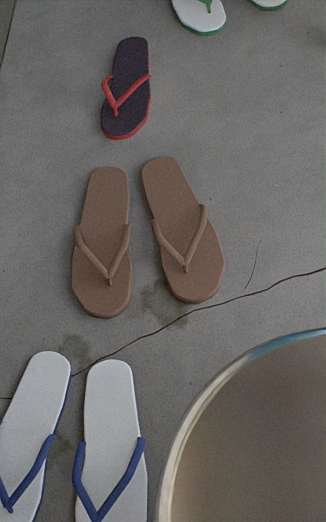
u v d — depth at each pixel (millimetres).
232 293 879
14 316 904
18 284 930
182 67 1107
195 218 930
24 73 1150
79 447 776
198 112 1051
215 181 977
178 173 975
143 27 1171
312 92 1042
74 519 757
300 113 1023
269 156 988
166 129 1042
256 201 950
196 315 869
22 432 803
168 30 1158
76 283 901
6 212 998
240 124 1027
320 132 999
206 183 977
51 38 1187
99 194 974
